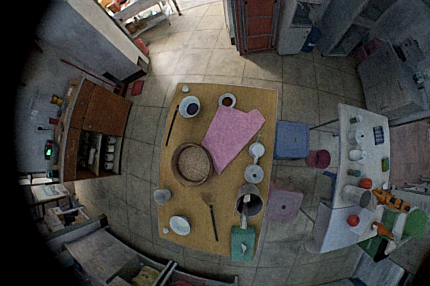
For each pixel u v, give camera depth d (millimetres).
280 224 1131
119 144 1209
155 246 1002
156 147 1292
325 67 1531
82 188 1075
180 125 615
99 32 556
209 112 629
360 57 1389
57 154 391
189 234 495
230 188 557
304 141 873
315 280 878
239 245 428
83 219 771
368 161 575
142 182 1197
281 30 1215
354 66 1571
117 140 1219
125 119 1273
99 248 529
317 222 607
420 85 616
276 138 880
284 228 1119
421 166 1182
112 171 1128
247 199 354
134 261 705
